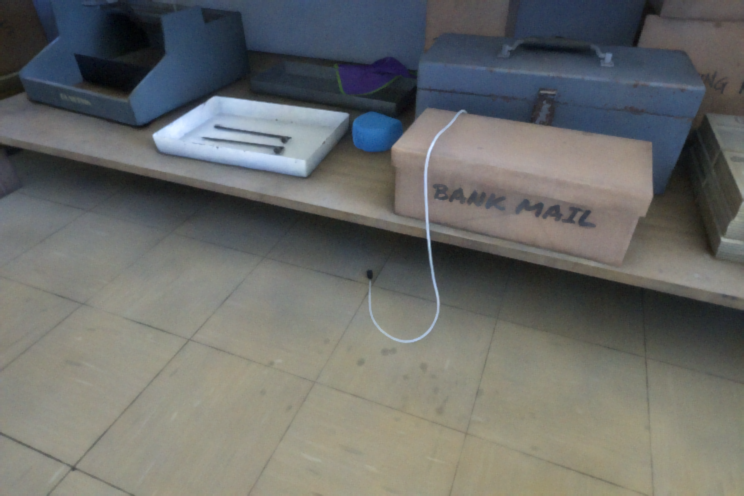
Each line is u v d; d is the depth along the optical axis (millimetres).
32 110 1054
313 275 924
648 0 900
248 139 932
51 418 688
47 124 995
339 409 695
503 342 790
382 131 865
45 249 994
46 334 812
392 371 746
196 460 637
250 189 788
